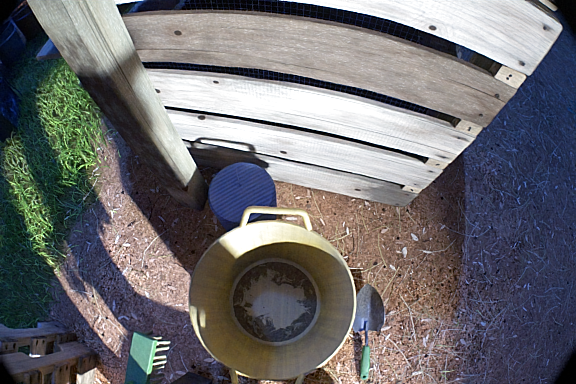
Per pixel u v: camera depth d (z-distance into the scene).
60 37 0.298
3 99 1.055
